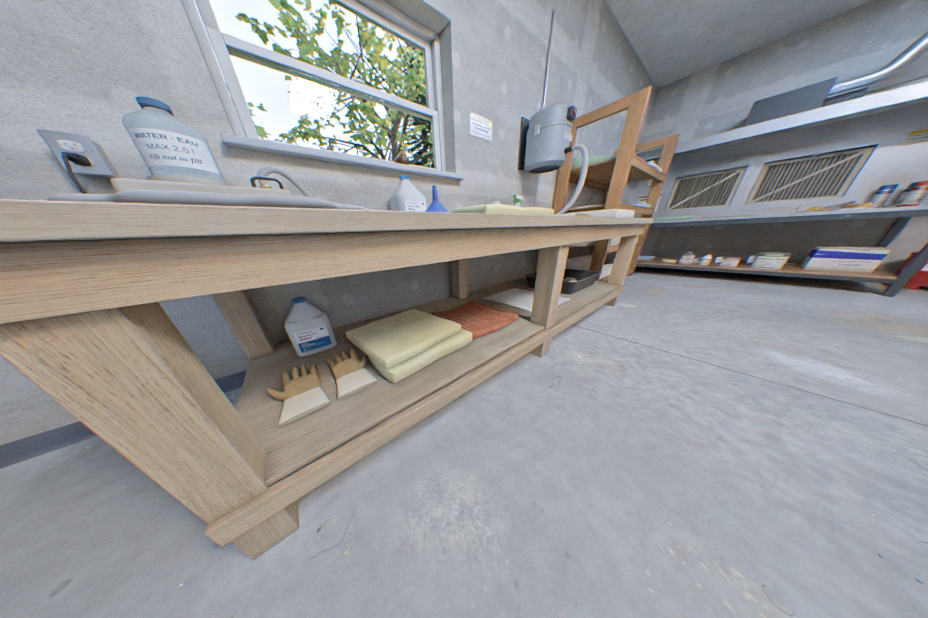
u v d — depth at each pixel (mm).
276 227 249
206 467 313
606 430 637
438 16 952
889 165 1662
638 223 1193
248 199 241
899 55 1499
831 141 1800
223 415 335
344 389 585
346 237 320
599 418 679
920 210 1402
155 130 457
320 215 271
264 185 635
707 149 2283
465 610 344
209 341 803
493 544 415
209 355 815
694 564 380
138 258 211
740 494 474
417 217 355
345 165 895
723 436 603
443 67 1079
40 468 604
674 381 823
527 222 548
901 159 1626
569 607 342
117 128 562
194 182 505
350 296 1078
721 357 954
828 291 1731
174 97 600
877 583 351
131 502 513
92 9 499
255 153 728
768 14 1722
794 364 886
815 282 1985
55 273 186
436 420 700
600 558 392
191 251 230
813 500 458
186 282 235
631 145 1427
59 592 382
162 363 254
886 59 1672
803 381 792
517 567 386
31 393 605
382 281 1160
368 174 958
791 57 1943
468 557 400
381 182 1002
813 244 2127
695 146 2025
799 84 1951
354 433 472
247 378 680
